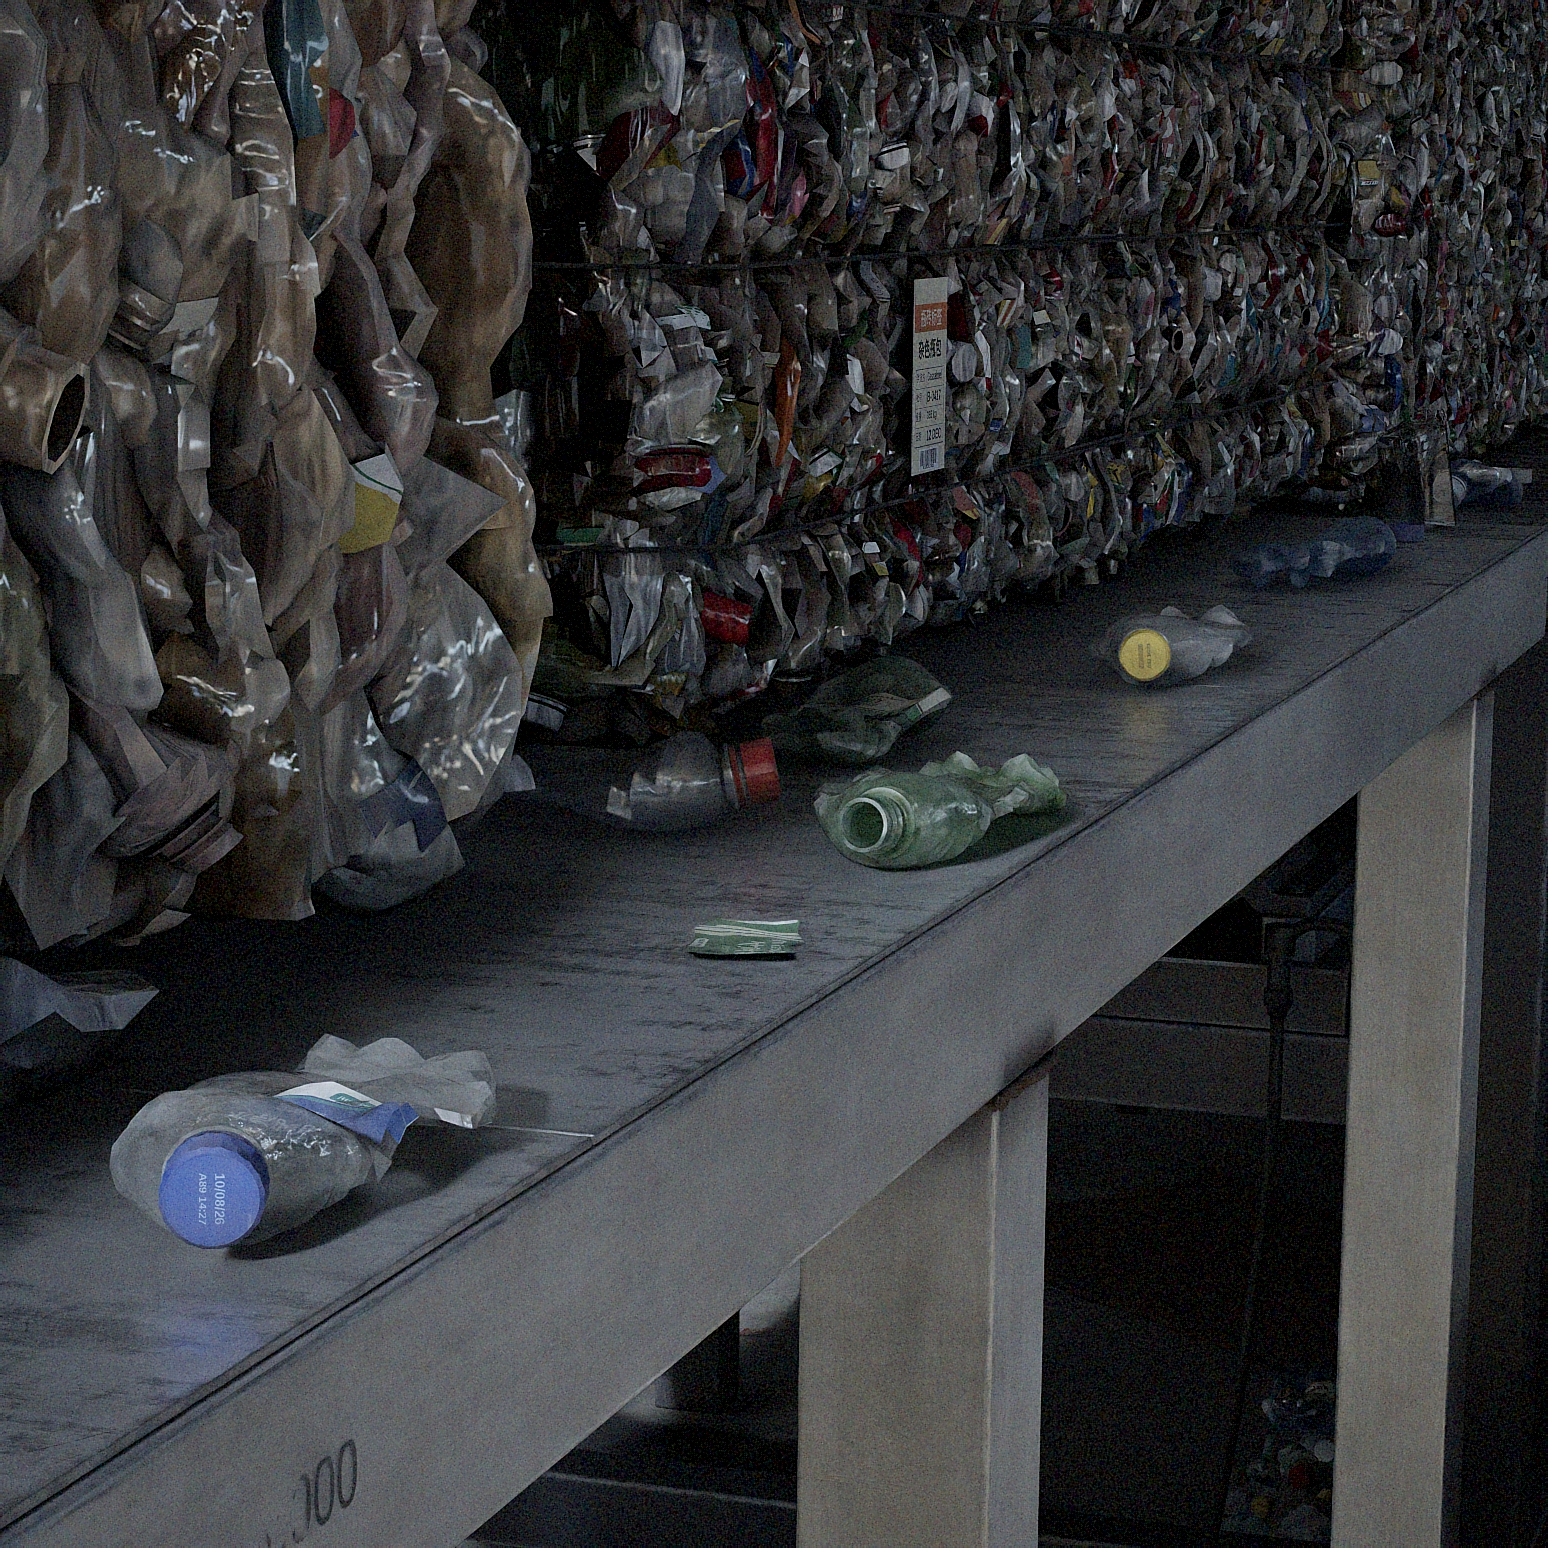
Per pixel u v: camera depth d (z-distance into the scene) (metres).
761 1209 1.474
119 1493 0.989
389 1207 1.217
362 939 1.630
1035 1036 1.858
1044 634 2.702
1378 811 3.235
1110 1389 5.812
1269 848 2.382
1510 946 4.122
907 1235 1.828
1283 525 3.533
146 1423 1.010
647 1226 1.354
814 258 2.184
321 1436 1.104
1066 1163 7.117
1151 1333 6.092
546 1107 1.347
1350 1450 3.325
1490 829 4.110
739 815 1.947
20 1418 1.011
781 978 1.562
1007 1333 1.846
